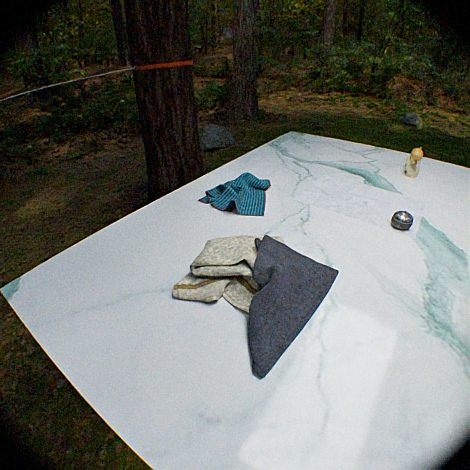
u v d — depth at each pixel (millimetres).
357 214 884
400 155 1375
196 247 753
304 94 8610
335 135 4550
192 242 772
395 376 443
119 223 861
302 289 609
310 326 537
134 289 626
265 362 464
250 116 5445
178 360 482
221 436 378
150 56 1611
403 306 569
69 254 735
